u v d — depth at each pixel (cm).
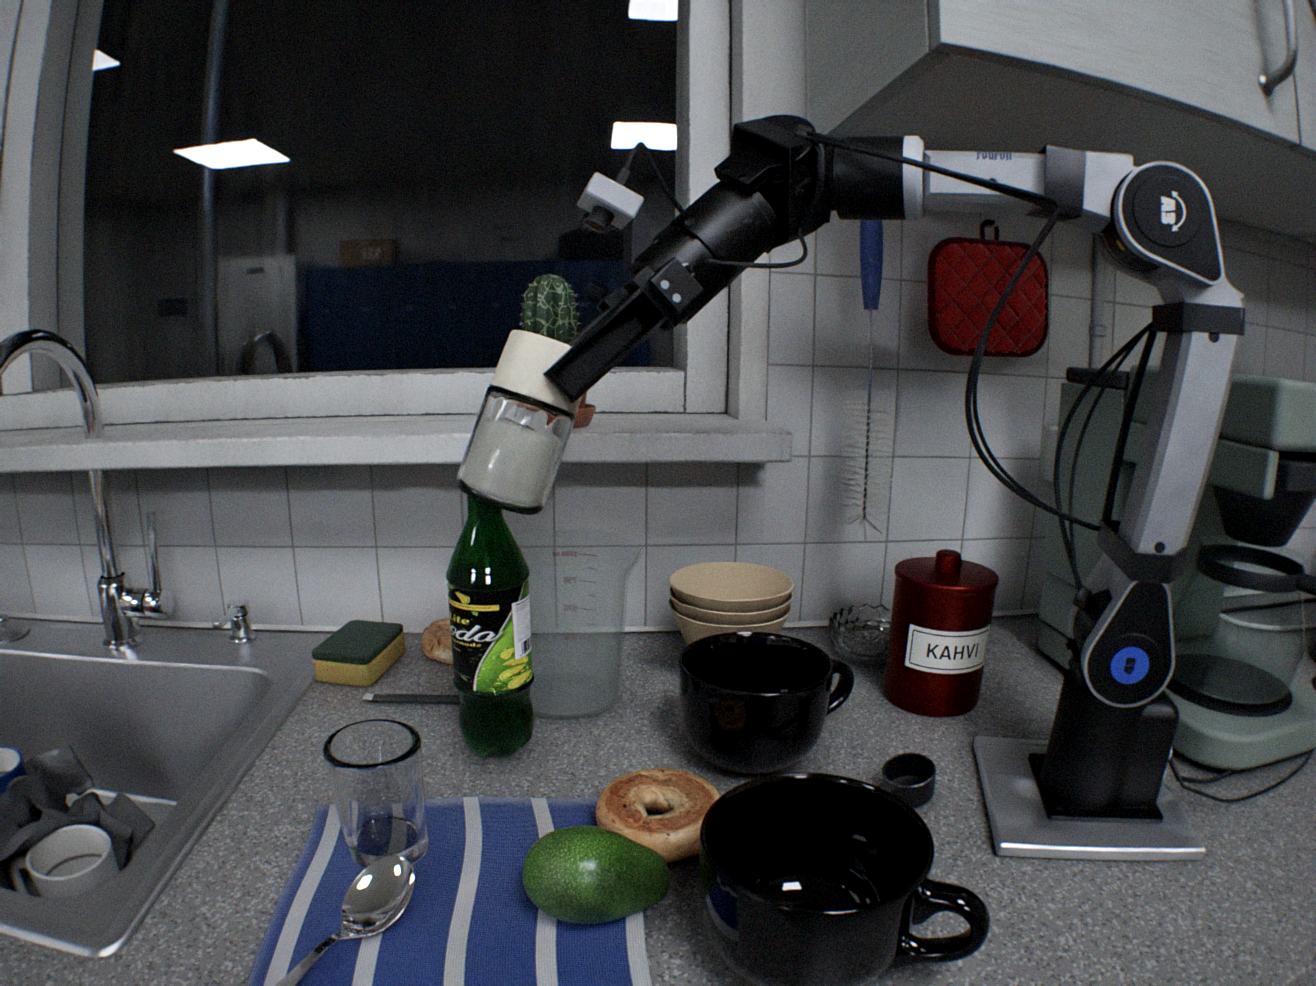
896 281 78.3
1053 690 67.3
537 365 44.3
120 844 59.2
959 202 43.7
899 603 64.9
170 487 76.1
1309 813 41.7
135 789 70.6
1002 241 72.4
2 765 60.3
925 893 32.2
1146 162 62.5
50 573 76.7
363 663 67.5
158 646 72.9
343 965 34.0
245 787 49.8
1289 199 63.0
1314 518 90.9
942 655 62.0
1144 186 36.4
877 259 70.7
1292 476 43.1
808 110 73.5
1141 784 44.5
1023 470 84.3
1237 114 45.3
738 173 45.7
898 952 32.3
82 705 68.7
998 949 35.4
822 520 83.4
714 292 47.7
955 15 42.6
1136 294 80.9
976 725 61.5
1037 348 74.9
